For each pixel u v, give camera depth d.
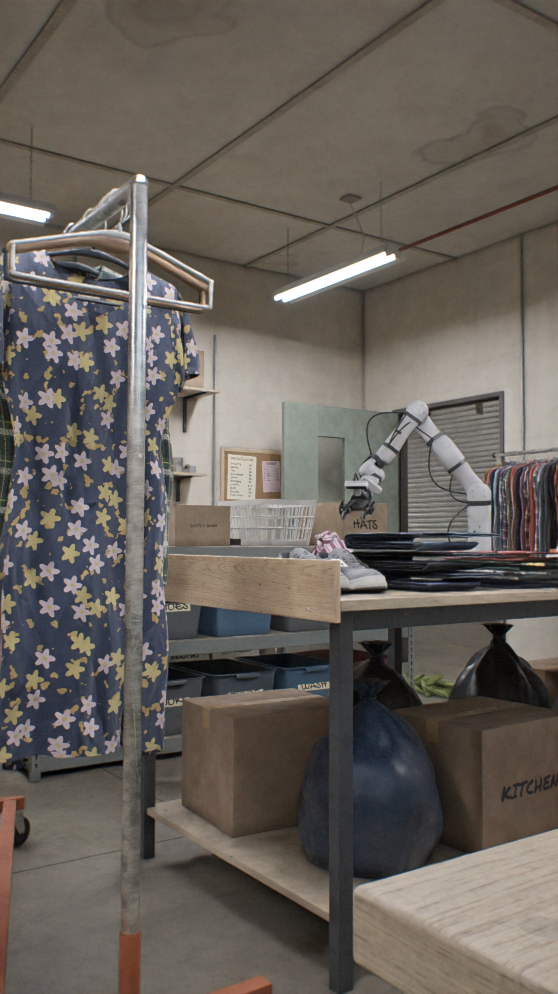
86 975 2.039
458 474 3.580
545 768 2.533
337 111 4.482
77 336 1.723
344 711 1.993
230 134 4.742
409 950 0.271
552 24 3.700
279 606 2.126
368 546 2.443
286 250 6.643
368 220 6.012
